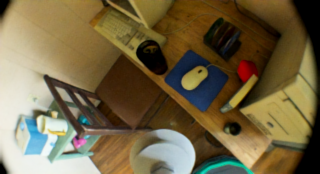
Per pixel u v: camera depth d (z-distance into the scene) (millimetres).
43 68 801
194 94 539
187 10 640
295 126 192
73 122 500
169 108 1315
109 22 735
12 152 651
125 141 1362
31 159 783
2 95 604
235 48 487
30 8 489
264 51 485
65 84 750
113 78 1015
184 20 631
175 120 1274
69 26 768
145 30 648
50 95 984
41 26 617
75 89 832
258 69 482
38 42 663
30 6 482
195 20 614
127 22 696
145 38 632
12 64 583
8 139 693
